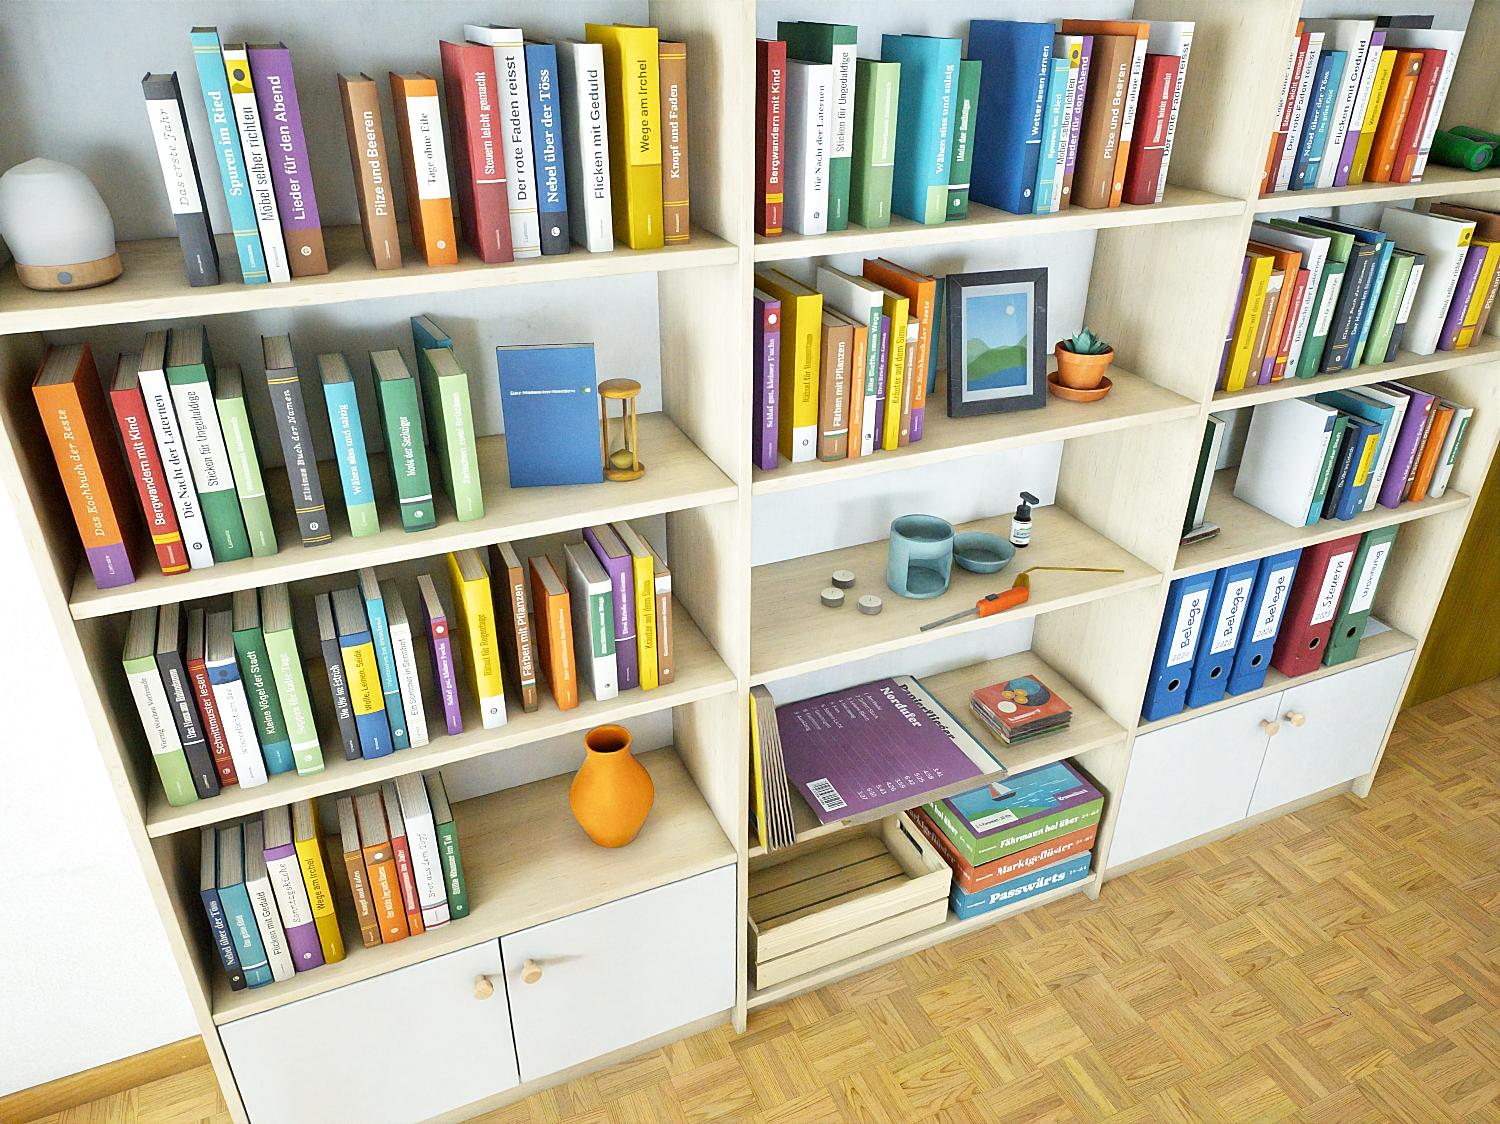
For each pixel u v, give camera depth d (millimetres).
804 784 1815
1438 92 1628
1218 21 1524
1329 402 2033
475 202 1156
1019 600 1728
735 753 1624
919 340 1464
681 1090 1823
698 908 1729
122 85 1190
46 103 1170
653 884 1665
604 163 1180
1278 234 1740
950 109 1311
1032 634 2220
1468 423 2094
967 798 2048
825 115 1251
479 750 1419
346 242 1255
